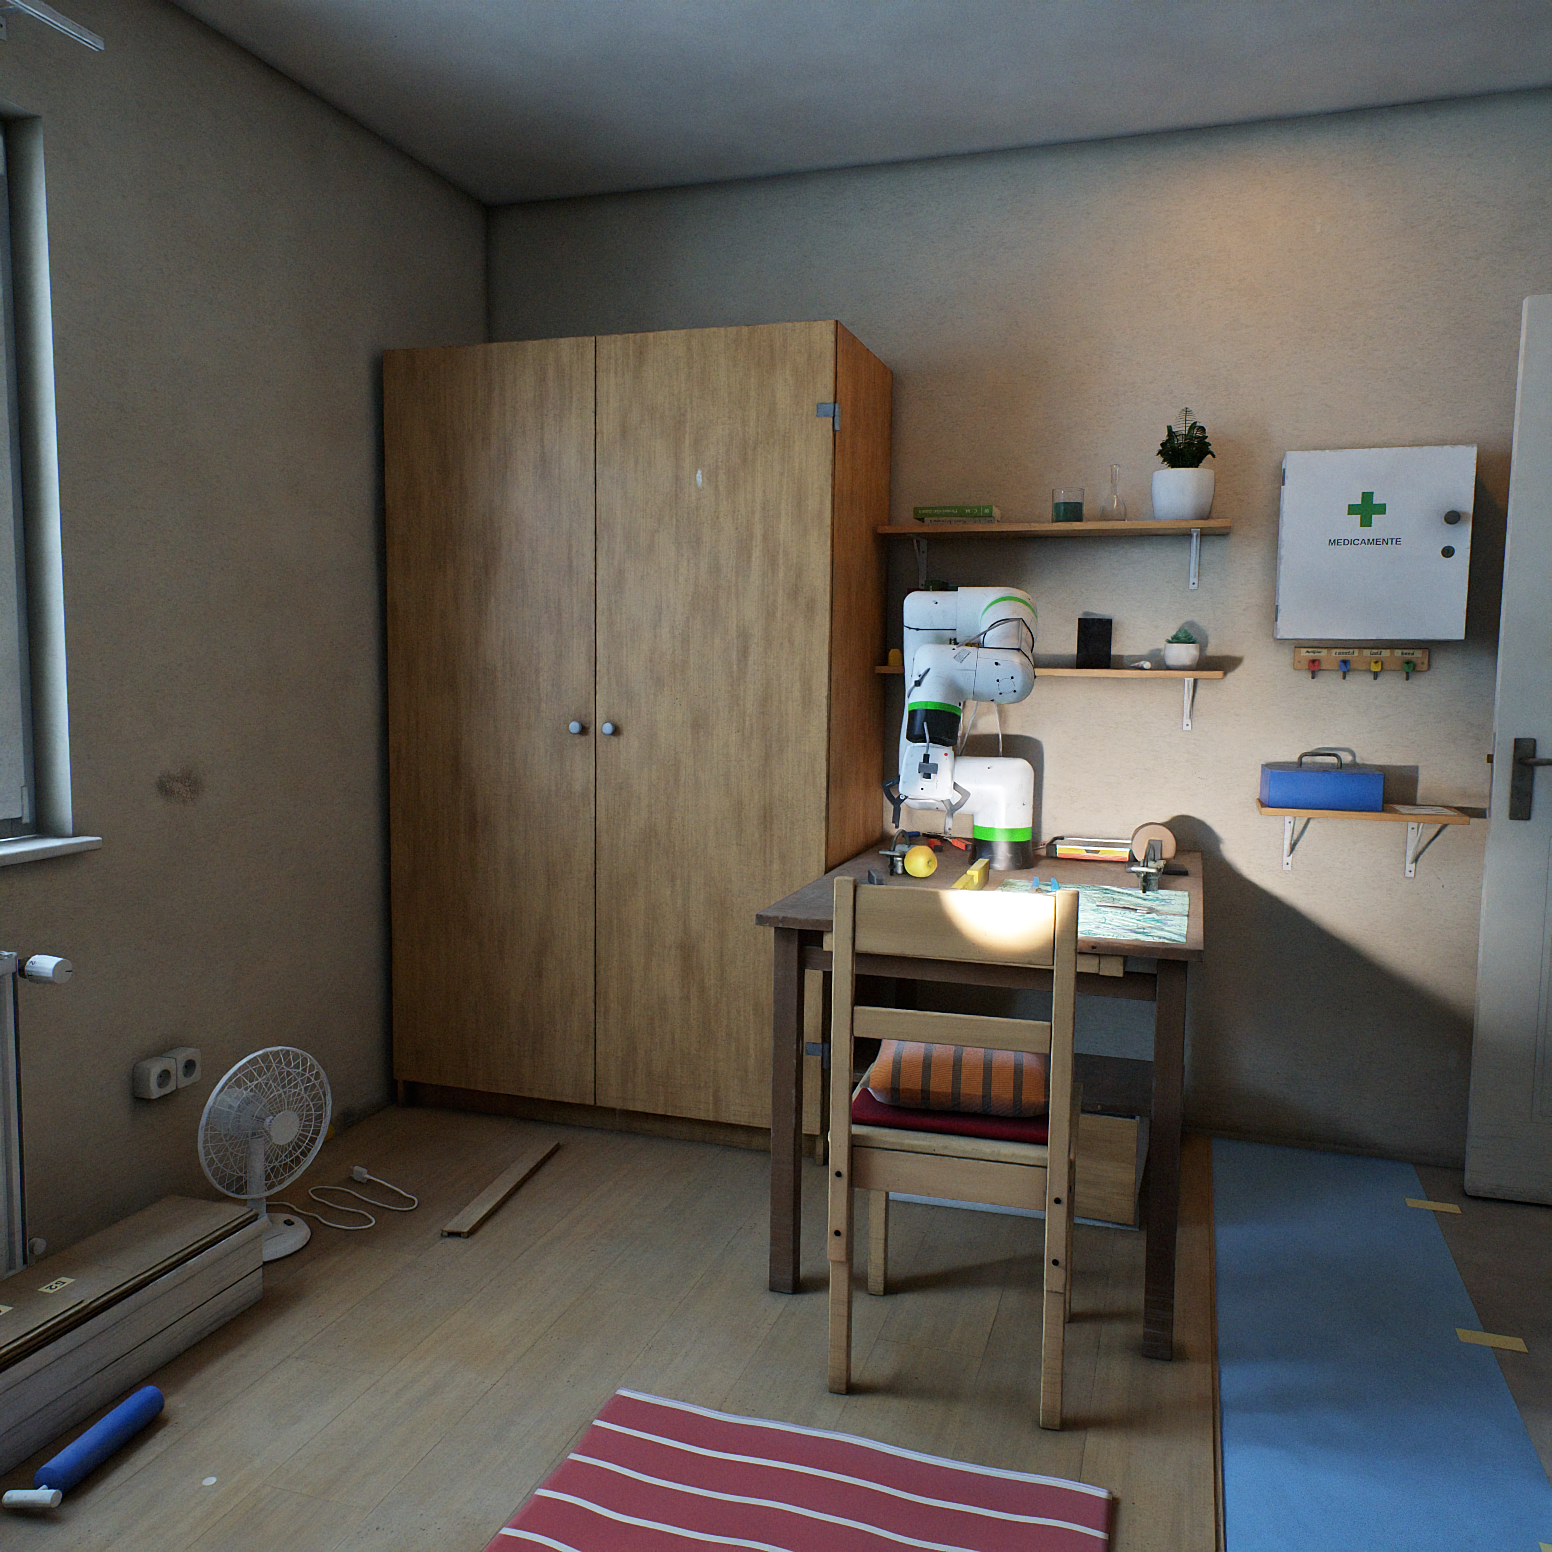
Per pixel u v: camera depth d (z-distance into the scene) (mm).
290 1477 1942
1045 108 3093
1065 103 3065
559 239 3756
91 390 2500
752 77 2948
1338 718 3215
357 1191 2960
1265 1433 2097
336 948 3284
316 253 3104
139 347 2606
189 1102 2823
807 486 2986
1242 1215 2915
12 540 2421
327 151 3128
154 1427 2063
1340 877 3244
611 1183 3021
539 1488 1908
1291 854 3272
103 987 2586
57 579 2456
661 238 3659
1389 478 2997
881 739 3539
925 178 3417
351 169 3216
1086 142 3286
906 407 3483
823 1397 2164
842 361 3003
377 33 2770
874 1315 2434
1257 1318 2461
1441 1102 3217
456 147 3382
